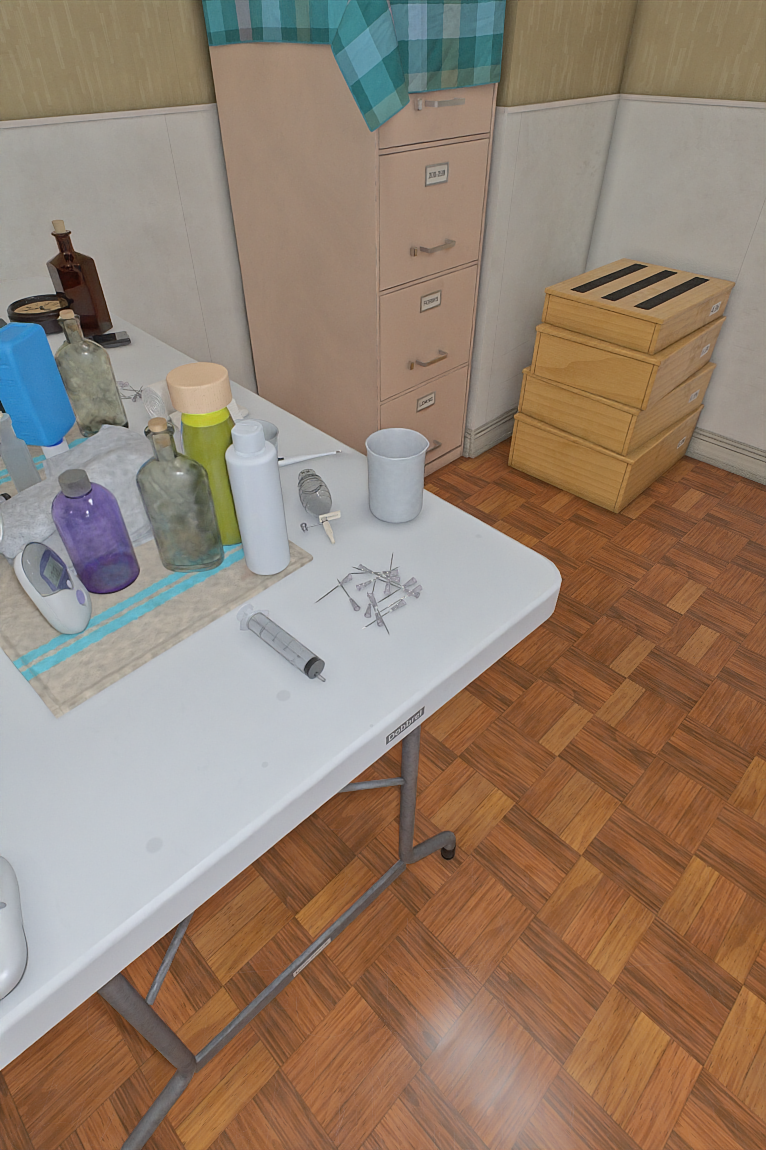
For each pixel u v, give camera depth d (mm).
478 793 1280
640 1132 887
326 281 1722
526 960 1051
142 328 1865
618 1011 996
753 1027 979
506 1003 1005
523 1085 927
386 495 729
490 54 1487
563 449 2032
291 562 700
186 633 619
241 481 598
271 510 626
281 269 1834
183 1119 900
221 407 614
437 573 691
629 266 2008
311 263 1730
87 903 432
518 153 1699
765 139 1705
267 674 585
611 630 1623
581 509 2028
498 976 1033
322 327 1827
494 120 1630
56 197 1554
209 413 613
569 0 1579
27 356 765
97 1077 936
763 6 1588
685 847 1194
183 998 1012
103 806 486
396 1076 935
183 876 446
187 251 1852
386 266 1593
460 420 2169
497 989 1019
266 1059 952
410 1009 999
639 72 1842
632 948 1064
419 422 2005
